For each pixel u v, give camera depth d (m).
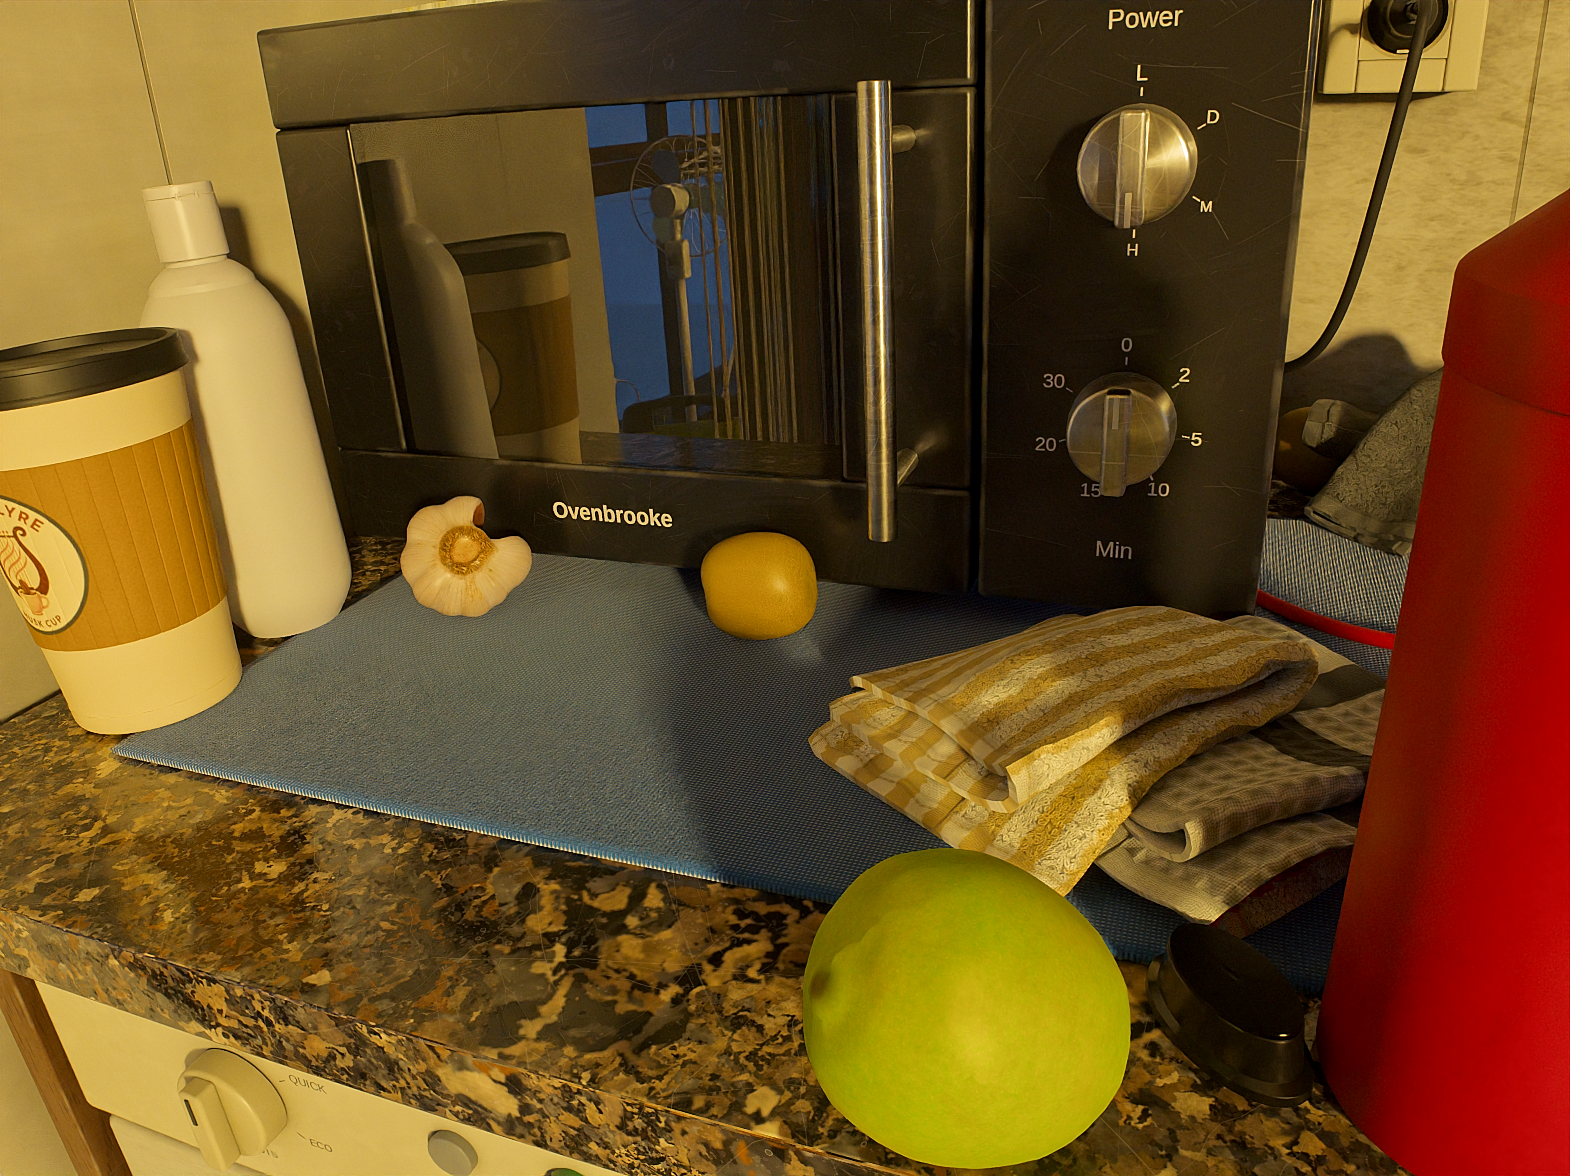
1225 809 0.297
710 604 0.478
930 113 0.409
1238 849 0.299
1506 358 0.176
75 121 0.474
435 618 0.530
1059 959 0.224
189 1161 0.470
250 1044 0.322
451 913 0.335
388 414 0.550
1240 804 0.298
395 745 0.422
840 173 0.429
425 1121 0.381
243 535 0.488
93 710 0.434
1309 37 0.358
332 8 0.606
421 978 0.310
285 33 0.487
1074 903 0.321
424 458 0.553
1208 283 0.398
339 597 0.525
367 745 0.423
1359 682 0.375
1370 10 0.604
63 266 0.477
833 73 0.415
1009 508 0.458
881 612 0.511
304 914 0.338
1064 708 0.347
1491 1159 0.220
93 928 0.335
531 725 0.433
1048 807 0.335
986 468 0.455
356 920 0.334
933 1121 0.216
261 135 0.571
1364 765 0.311
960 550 0.473
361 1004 0.302
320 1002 0.303
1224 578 0.438
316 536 0.506
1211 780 0.326
